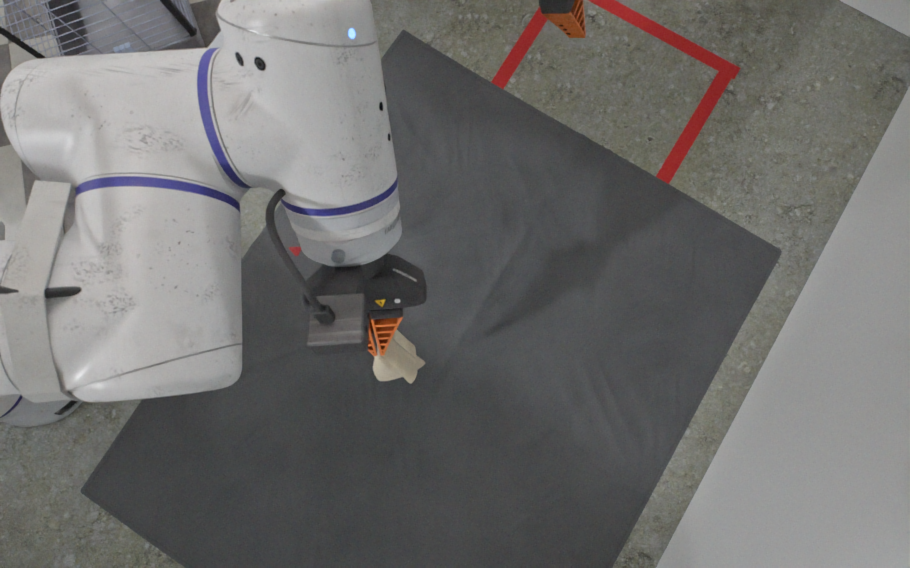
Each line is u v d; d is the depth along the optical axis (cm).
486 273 86.4
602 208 88.1
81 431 82.8
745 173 89.0
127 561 79.8
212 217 30.0
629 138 90.1
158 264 27.1
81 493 81.4
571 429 82.5
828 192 88.4
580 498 80.8
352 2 26.7
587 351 84.4
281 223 87.9
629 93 91.4
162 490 81.3
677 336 84.7
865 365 63.1
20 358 24.3
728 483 74.6
